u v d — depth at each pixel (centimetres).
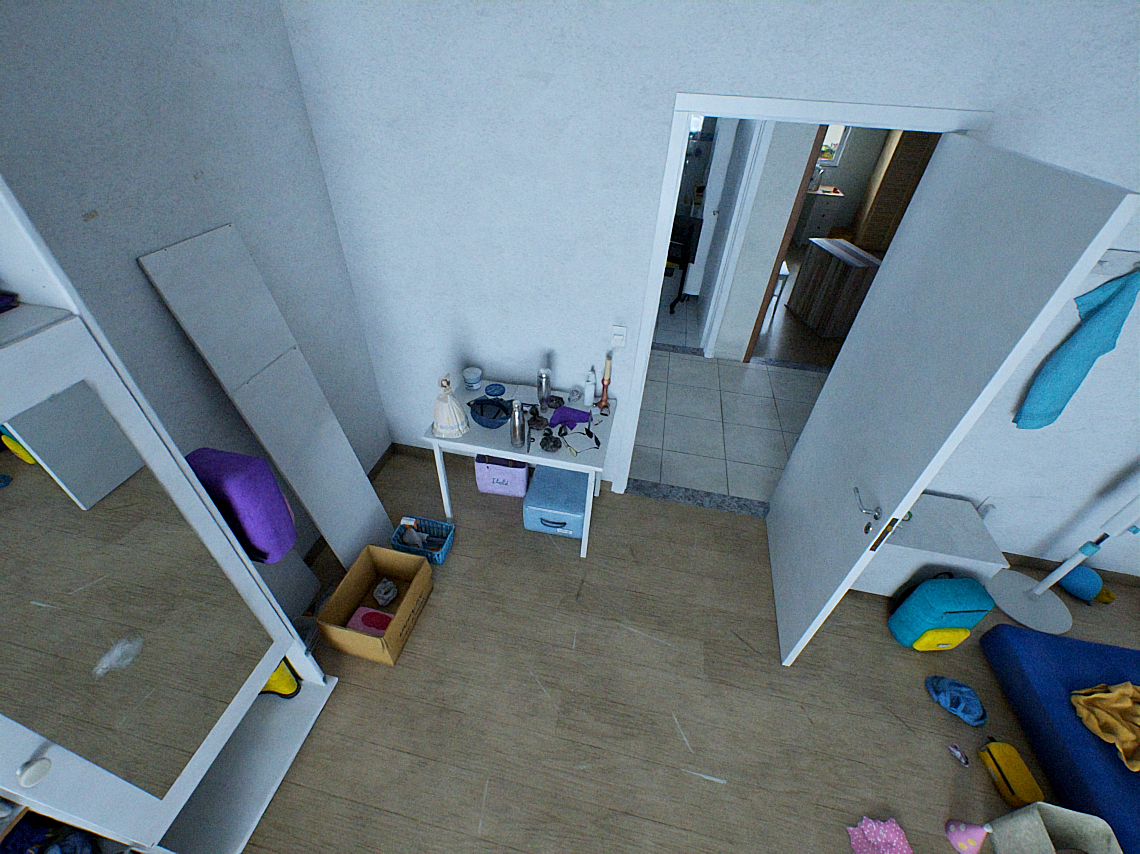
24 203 119.1
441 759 190.6
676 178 189.5
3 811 93.7
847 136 669.3
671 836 174.7
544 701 208.8
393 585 245.1
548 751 194.1
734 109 172.0
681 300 540.6
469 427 235.9
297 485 206.6
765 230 371.0
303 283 218.5
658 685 215.9
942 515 241.8
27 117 117.1
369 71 190.0
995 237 130.2
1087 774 178.6
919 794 187.6
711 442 351.0
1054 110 155.3
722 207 445.2
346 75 192.6
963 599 212.0
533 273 228.1
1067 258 105.0
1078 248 102.6
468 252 228.5
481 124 193.2
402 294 250.8
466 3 170.3
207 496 128.3
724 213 428.8
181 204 157.7
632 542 277.5
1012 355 116.7
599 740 197.9
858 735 203.1
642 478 319.0
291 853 167.1
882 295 192.2
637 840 173.5
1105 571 264.3
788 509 256.1
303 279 218.1
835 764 194.5
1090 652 217.3
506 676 216.4
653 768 191.0
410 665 218.5
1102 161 160.5
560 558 267.0
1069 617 248.5
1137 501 206.1
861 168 686.3
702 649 229.6
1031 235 117.0
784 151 337.1
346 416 268.4
